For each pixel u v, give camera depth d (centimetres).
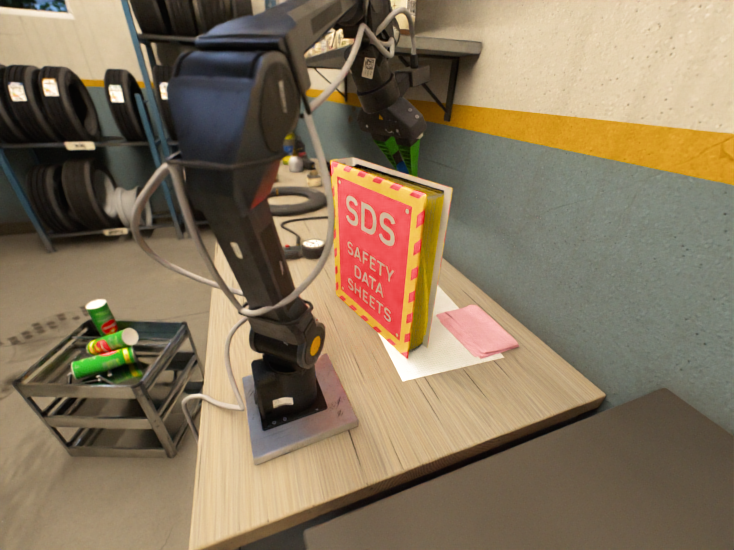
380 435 46.1
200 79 23.6
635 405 42.4
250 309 36.9
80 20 250.7
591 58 48.0
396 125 49.7
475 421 48.5
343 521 30.1
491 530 29.8
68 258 268.8
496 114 67.3
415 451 44.2
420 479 49.6
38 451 131.0
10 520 110.5
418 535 29.3
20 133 233.5
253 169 24.9
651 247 44.5
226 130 23.4
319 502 38.5
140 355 127.6
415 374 56.0
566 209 55.6
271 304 34.2
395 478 42.0
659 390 44.7
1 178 281.4
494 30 64.3
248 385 50.9
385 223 51.6
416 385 54.0
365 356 59.4
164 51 276.3
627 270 47.9
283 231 107.9
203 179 25.2
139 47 231.3
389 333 61.1
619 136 46.1
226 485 39.7
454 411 49.9
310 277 33.4
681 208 40.7
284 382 42.9
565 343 60.1
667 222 42.3
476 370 57.3
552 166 56.9
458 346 62.4
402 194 46.1
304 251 90.8
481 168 74.1
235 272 32.3
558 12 51.6
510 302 72.0
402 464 42.6
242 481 40.2
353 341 62.8
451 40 65.3
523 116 61.0
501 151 67.6
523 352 61.7
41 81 223.2
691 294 41.1
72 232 279.1
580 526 30.3
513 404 51.4
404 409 49.9
